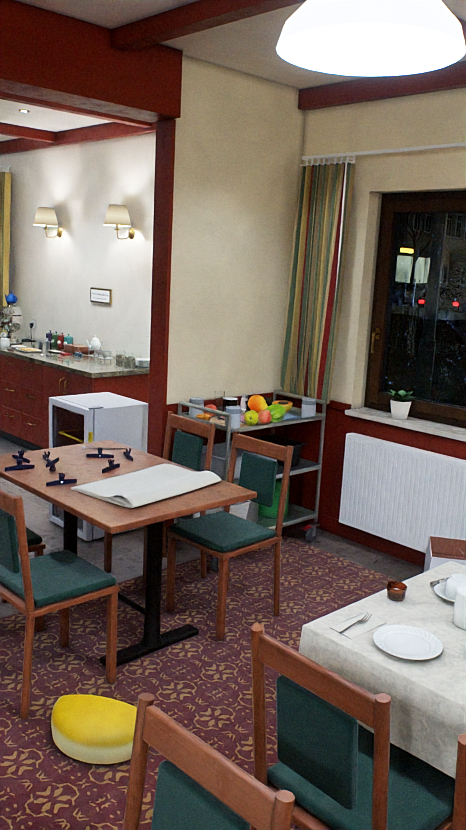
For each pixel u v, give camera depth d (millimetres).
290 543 4867
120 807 2451
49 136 6977
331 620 2205
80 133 6710
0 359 6964
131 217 6399
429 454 4349
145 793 2521
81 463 3738
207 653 3444
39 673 3208
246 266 4797
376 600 2354
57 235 7272
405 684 1923
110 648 3119
